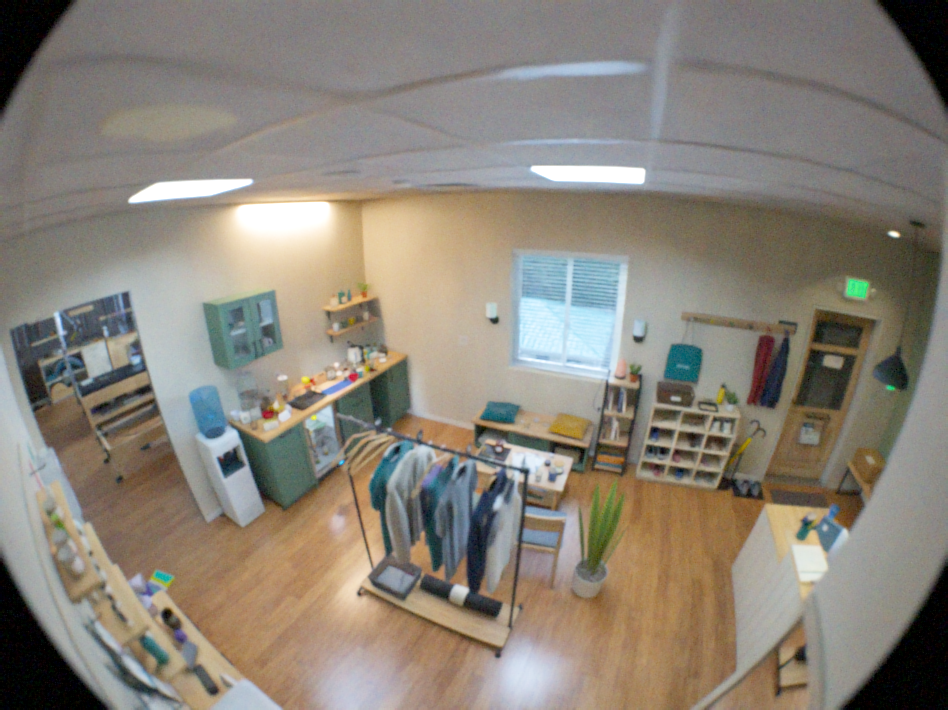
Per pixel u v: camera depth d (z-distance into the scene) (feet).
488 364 14.297
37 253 4.338
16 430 3.019
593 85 1.900
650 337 11.481
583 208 11.225
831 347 9.160
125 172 2.751
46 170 1.555
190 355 8.756
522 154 4.568
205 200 7.419
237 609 6.645
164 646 2.747
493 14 1.152
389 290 15.249
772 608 4.777
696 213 9.806
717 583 7.375
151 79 1.118
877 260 7.355
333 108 2.253
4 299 3.585
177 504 9.673
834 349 9.118
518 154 4.578
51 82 0.590
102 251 6.003
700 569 7.952
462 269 13.604
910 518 1.061
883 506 1.425
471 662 6.171
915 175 1.492
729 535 8.887
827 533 5.128
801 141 2.058
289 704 4.632
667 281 10.770
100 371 17.308
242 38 1.076
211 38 0.991
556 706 5.048
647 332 11.480
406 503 6.524
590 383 12.802
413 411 16.577
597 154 4.243
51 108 0.794
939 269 5.470
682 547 8.826
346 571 8.431
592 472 12.563
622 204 10.685
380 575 8.065
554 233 11.852
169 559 7.474
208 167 3.681
